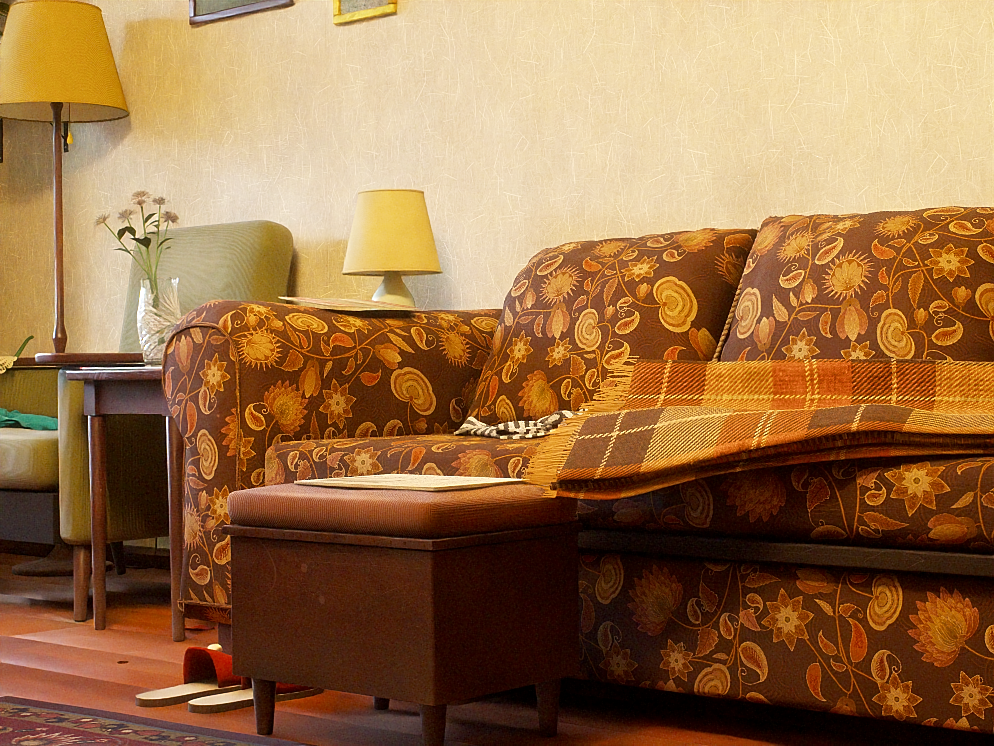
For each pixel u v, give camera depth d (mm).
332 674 2519
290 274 4652
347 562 2497
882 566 2361
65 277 5325
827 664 2435
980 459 2283
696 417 2544
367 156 4456
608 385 3319
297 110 4629
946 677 2321
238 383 3242
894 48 3471
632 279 3403
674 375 2824
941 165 3406
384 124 4415
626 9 3909
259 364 3241
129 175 5111
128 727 2685
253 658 2630
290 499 2562
